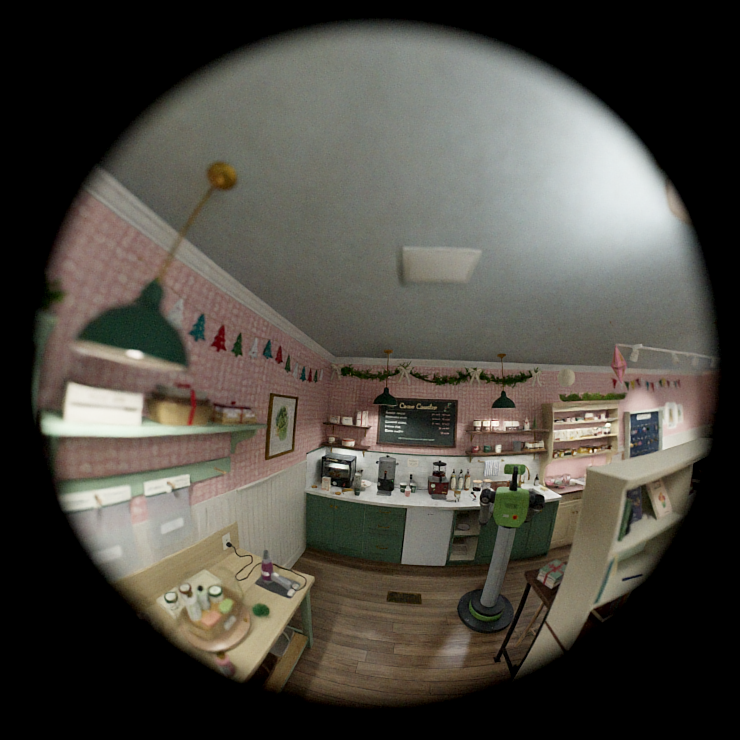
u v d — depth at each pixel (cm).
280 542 152.8
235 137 32.2
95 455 34.5
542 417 244.2
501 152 35.6
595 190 33.6
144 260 53.8
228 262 91.0
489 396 264.7
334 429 287.1
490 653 56.8
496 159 38.2
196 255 78.3
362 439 278.3
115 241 38.3
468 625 87.7
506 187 46.2
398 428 273.2
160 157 28.4
